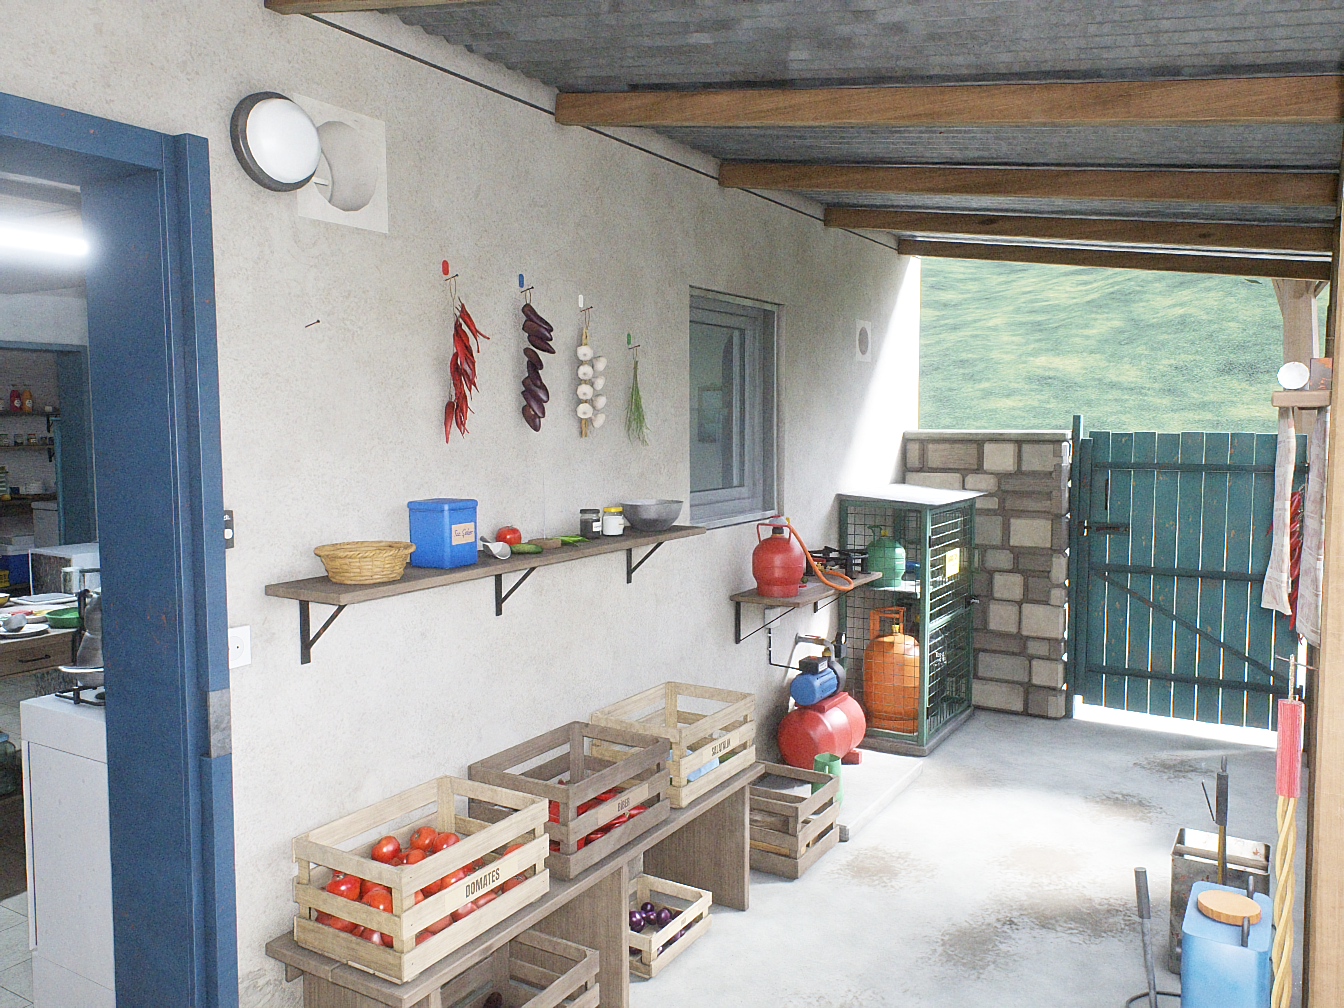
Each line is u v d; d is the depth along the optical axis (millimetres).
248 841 2239
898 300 5571
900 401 5662
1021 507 5420
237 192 2157
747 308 4176
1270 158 2853
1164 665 5244
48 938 2683
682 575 3749
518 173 2902
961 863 3690
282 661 2293
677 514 3285
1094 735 5158
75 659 2773
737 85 2734
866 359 5209
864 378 5196
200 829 2119
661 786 2873
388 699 2562
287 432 2281
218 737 2099
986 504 5518
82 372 6711
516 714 2983
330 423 2379
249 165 2150
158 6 2003
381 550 2409
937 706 5023
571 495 3165
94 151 1888
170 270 2017
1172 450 5158
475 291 2771
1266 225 3813
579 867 2557
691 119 2795
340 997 2269
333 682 2415
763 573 4006
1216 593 5101
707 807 3065
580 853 2558
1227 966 2354
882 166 3537
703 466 3921
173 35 2030
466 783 2565
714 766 3227
